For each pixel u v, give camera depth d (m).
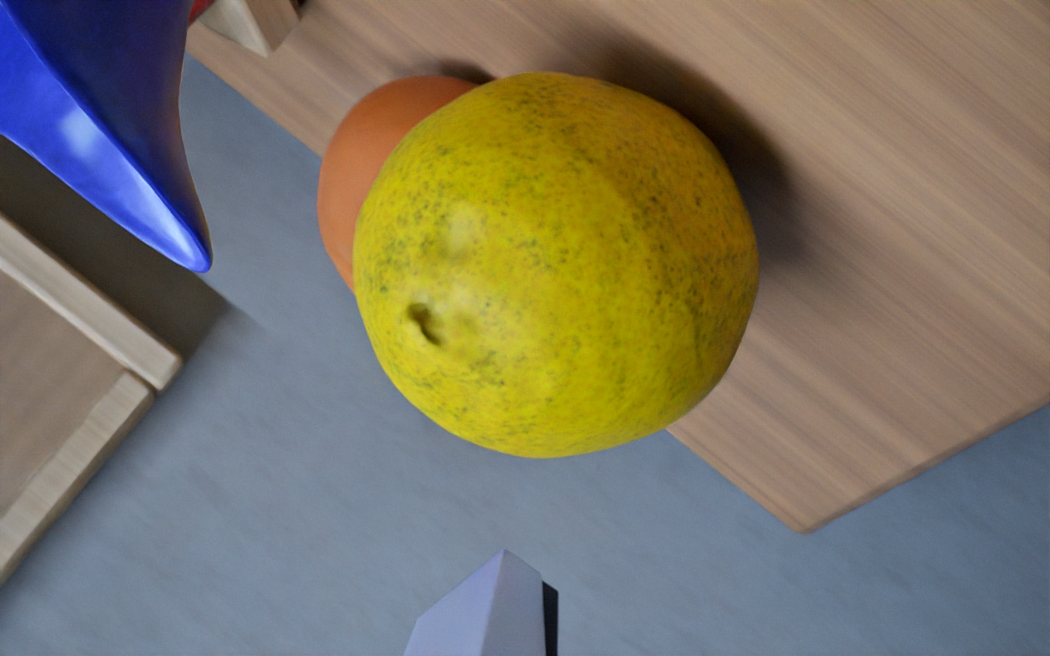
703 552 0.687
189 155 0.688
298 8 0.584
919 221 0.460
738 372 0.592
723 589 0.686
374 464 0.677
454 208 0.440
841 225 0.484
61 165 0.296
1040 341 0.468
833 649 0.687
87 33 0.264
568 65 0.507
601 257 0.438
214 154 0.689
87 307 0.659
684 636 0.681
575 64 0.504
